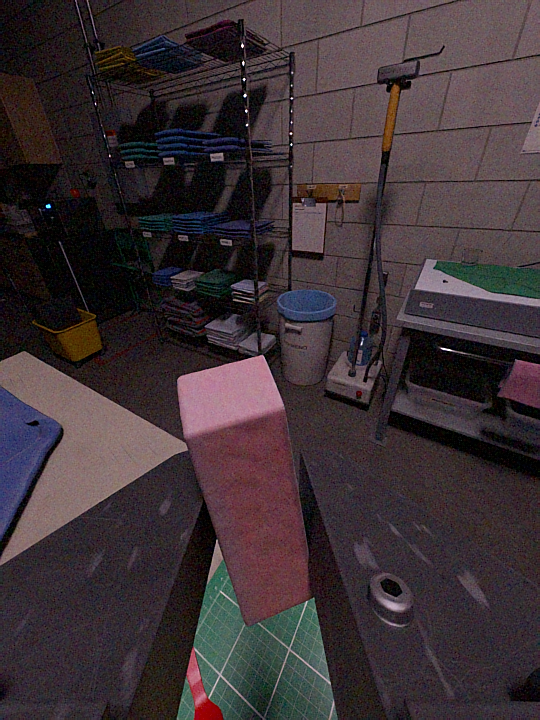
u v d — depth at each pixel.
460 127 1.205
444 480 1.311
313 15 1.279
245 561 0.071
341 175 1.528
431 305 1.080
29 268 2.925
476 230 1.340
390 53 1.209
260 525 0.069
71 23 1.948
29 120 2.439
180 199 2.183
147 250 2.456
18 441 0.517
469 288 1.075
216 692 0.259
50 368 0.723
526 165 1.157
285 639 0.287
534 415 1.292
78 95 2.222
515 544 1.081
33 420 0.538
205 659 0.277
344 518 0.061
